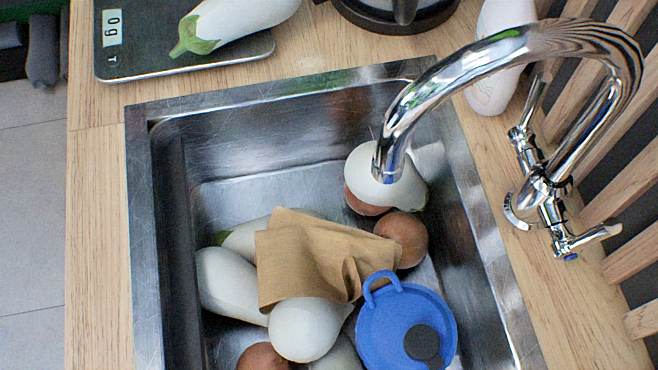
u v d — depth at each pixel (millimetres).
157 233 581
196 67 650
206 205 771
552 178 499
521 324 529
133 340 526
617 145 507
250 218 762
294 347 554
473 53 316
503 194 593
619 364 513
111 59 651
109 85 660
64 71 1592
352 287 645
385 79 659
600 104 401
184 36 620
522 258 561
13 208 1553
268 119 680
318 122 708
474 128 630
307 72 667
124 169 609
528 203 537
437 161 650
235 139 704
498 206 587
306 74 666
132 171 606
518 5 510
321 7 714
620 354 517
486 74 320
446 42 687
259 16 626
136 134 627
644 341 518
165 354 524
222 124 670
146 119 636
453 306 685
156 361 515
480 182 597
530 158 542
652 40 435
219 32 622
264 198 775
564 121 572
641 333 501
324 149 770
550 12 580
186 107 643
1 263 1480
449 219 642
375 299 540
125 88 658
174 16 685
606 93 388
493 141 622
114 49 662
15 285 1452
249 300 635
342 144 768
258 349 619
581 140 439
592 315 534
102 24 680
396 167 407
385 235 680
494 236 569
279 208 675
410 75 662
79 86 660
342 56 678
